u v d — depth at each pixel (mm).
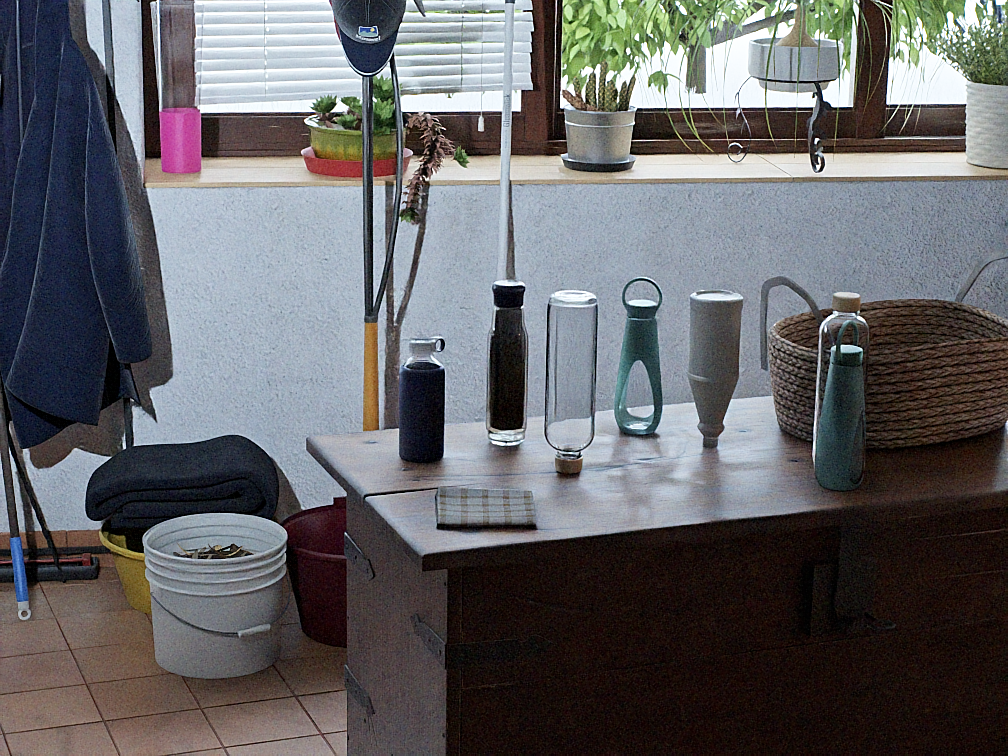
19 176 4839
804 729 3441
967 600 3490
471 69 5419
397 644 3420
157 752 4254
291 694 4538
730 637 3350
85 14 4931
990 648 3529
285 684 4589
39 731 4340
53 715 4416
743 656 3366
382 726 3536
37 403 4812
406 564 3342
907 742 3518
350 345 5221
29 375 4815
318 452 3573
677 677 3333
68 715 4417
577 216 5220
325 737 4334
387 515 3245
